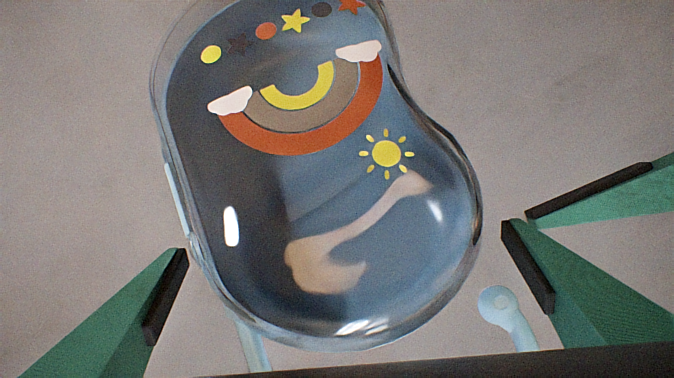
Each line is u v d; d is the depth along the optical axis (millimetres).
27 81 378
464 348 410
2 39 377
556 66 433
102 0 387
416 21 419
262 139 124
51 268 373
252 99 128
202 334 385
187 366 382
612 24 442
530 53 430
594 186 134
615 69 440
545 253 120
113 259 379
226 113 127
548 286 113
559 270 113
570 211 134
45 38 381
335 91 125
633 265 433
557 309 111
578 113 433
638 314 96
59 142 378
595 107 436
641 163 136
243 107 127
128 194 383
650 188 132
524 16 431
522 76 428
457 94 420
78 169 379
